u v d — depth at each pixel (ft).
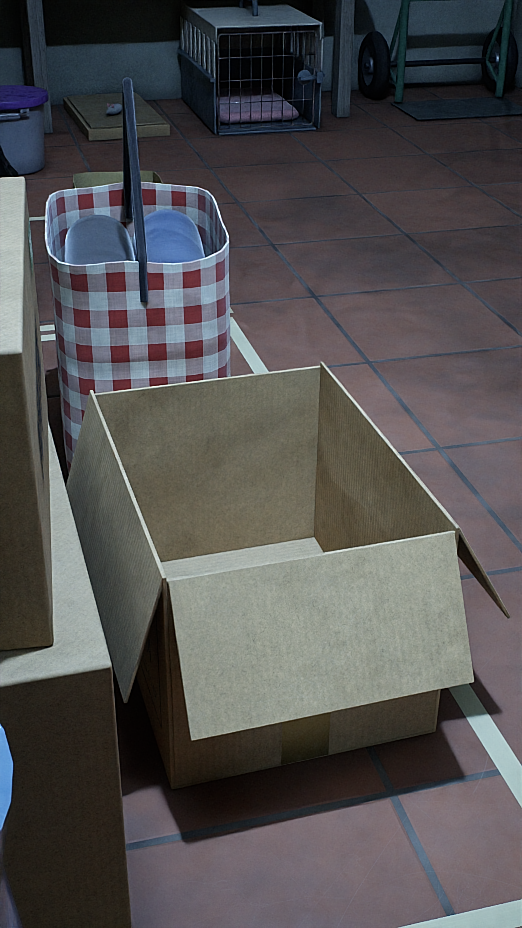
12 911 1.773
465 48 12.143
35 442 2.380
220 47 11.351
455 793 3.429
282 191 8.818
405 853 3.229
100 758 2.563
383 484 3.758
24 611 2.423
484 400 5.721
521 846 3.256
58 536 2.862
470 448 5.288
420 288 7.055
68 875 2.723
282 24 9.941
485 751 3.583
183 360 4.465
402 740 3.622
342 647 3.161
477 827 3.315
